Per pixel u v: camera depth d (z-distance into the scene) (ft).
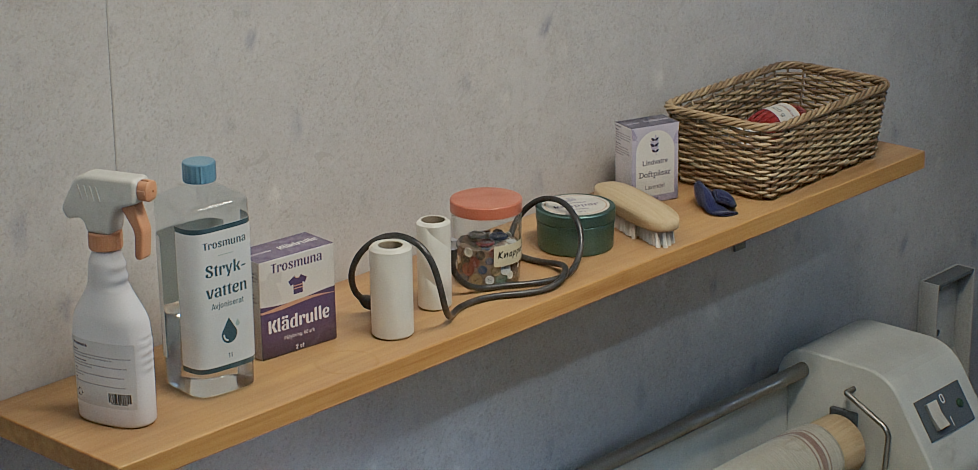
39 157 7.618
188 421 7.508
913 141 11.521
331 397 7.797
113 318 7.348
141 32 7.825
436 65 8.907
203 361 7.628
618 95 9.746
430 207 9.044
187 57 7.995
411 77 8.821
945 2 11.486
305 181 8.526
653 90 9.912
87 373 7.449
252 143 8.297
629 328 10.125
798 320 11.083
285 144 8.416
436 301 8.411
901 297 11.735
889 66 11.224
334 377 7.847
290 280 7.987
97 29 7.686
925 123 11.570
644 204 9.144
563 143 9.549
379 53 8.671
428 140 8.959
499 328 8.357
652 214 9.051
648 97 9.896
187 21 7.962
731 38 10.243
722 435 10.507
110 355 7.381
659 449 10.174
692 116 9.633
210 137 8.146
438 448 9.365
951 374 10.687
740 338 10.758
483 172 9.227
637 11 9.727
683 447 10.304
